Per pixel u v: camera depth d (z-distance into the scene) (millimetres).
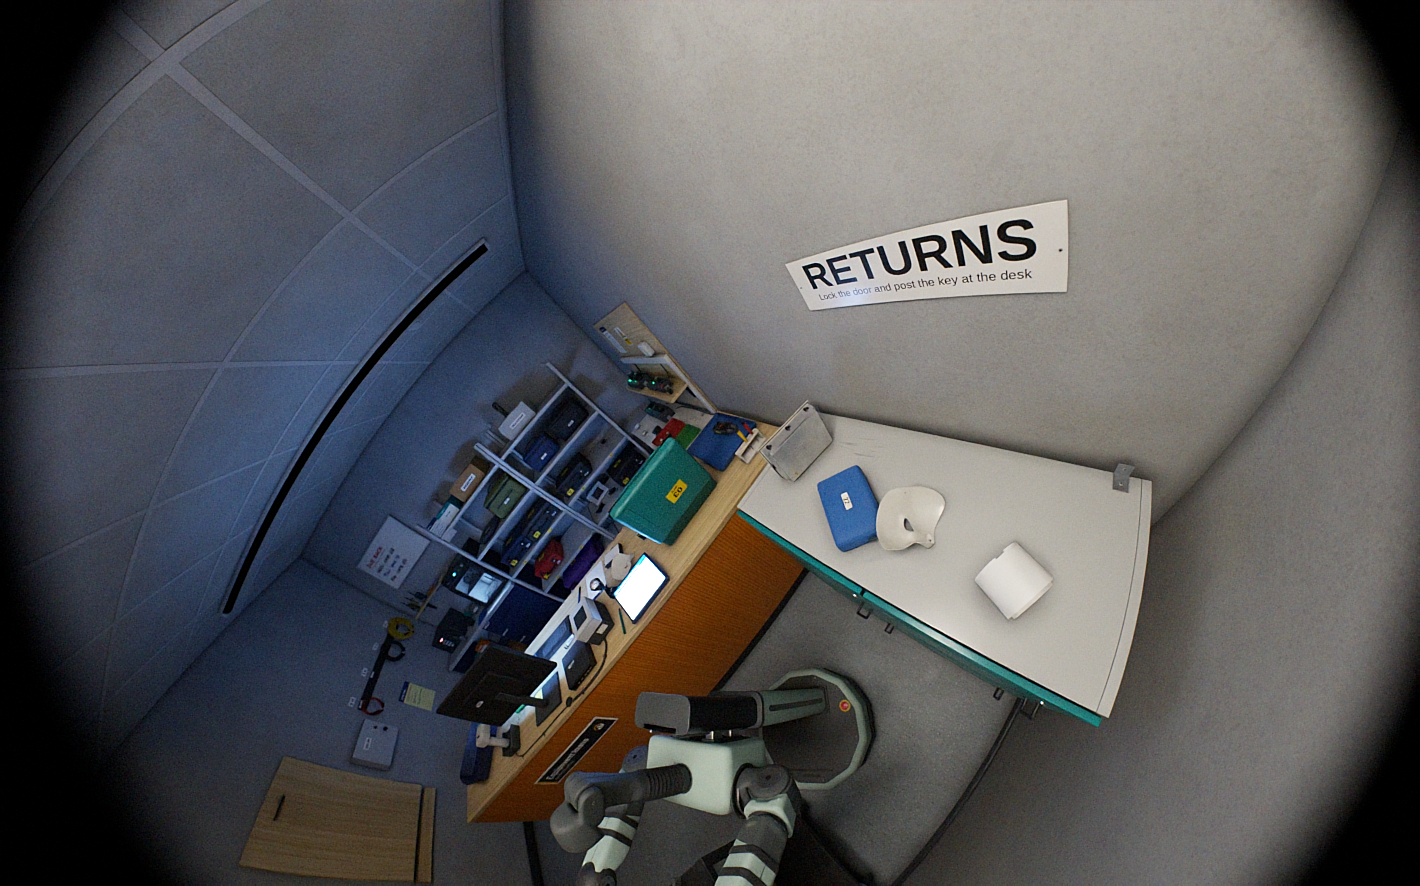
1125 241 173
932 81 203
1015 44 126
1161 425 240
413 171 534
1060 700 222
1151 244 152
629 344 1926
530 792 759
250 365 366
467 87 445
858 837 595
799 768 792
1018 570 324
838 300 585
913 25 165
